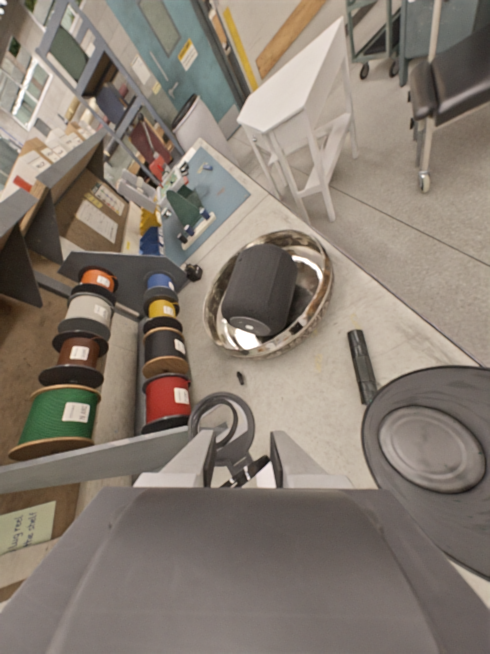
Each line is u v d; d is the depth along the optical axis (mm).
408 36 1451
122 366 713
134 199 862
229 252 680
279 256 367
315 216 1734
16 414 460
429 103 949
